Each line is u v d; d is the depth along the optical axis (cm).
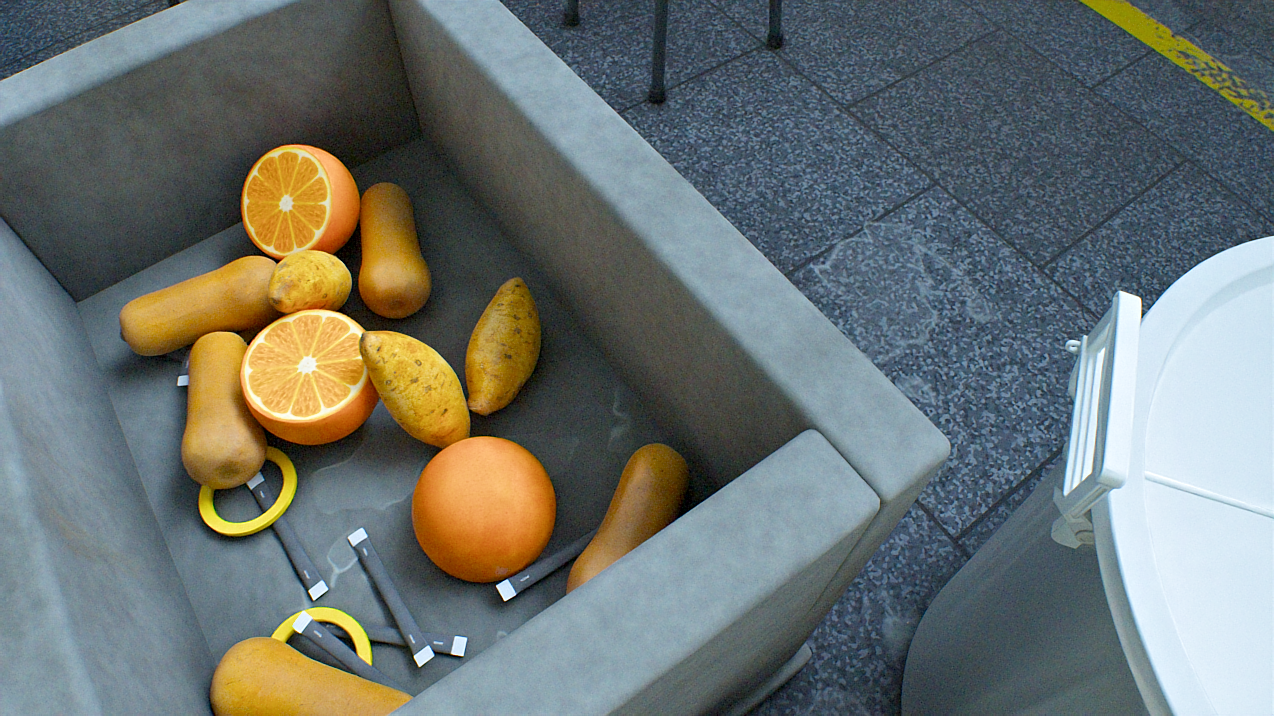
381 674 51.5
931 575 89.4
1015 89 134.4
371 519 58.5
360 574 56.3
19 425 42.8
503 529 52.4
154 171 65.2
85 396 57.5
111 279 69.6
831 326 44.9
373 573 55.6
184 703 43.6
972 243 115.7
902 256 114.3
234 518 58.4
